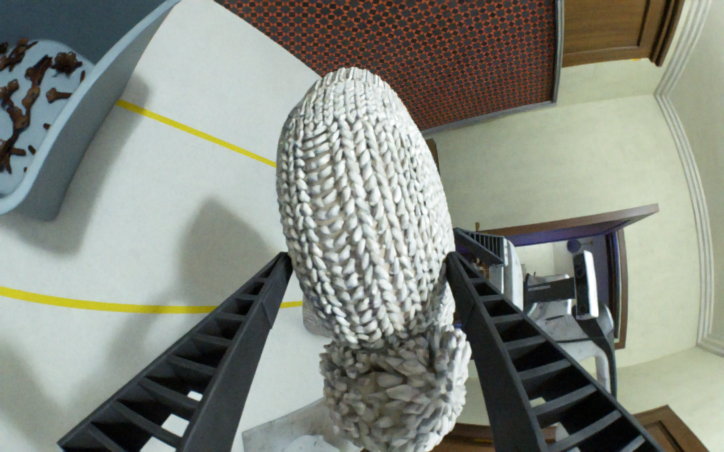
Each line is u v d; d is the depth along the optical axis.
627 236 1.099
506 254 0.291
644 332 0.826
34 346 0.118
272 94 0.583
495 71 0.670
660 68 0.650
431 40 0.592
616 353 0.948
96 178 0.251
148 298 0.302
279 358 0.493
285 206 0.106
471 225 1.938
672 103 0.726
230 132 0.475
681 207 0.748
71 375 0.156
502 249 0.294
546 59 0.554
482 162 1.967
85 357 0.187
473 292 0.082
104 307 0.237
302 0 0.472
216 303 0.404
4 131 0.099
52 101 0.170
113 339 0.236
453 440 0.860
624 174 1.160
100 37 0.183
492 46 0.570
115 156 0.279
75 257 0.212
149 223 0.324
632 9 0.248
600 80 1.109
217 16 0.439
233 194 0.470
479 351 0.068
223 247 0.437
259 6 0.473
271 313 0.090
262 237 0.516
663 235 0.864
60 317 0.171
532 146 1.707
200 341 0.064
